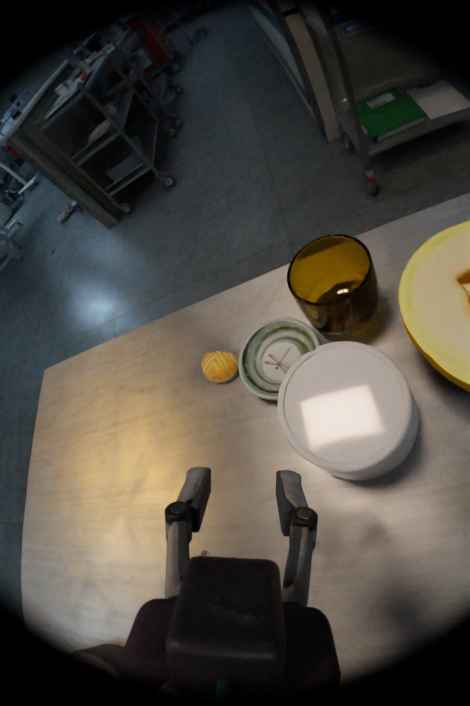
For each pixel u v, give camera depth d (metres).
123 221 2.462
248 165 1.964
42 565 0.410
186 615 0.055
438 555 0.223
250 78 2.497
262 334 0.365
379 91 1.444
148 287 1.953
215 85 2.767
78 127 2.319
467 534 0.219
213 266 1.743
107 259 2.342
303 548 0.113
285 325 0.353
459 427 0.252
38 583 0.401
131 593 0.331
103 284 2.228
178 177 2.325
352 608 0.236
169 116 2.605
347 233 1.406
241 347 0.391
